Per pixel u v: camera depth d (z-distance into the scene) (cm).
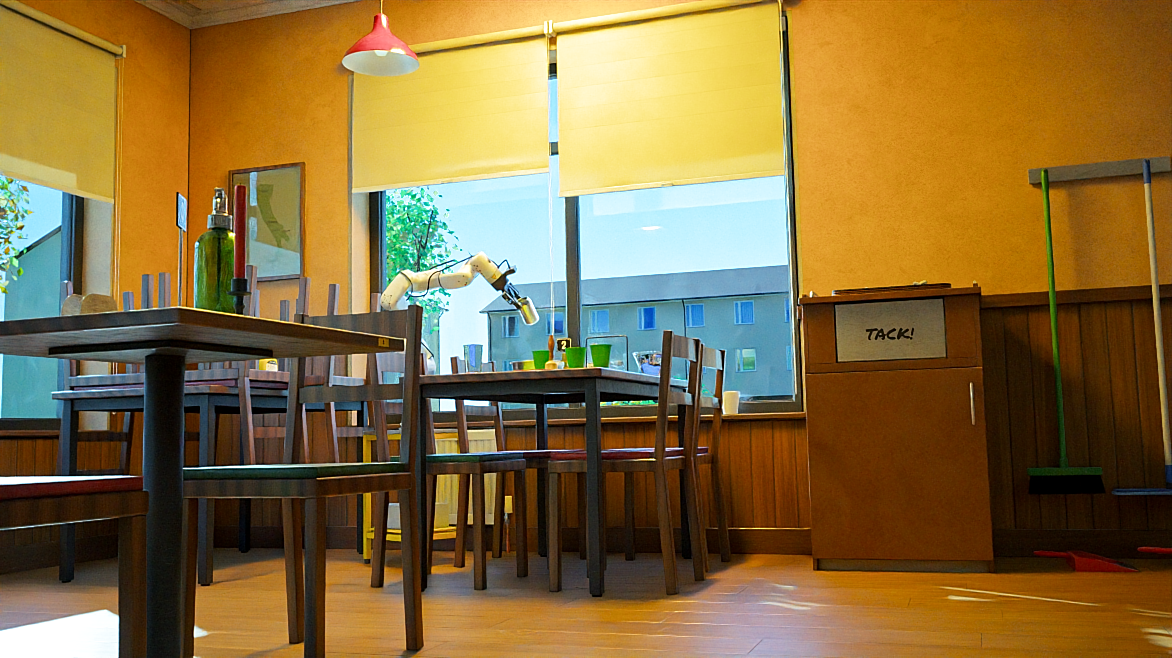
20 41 481.6
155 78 566.1
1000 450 442.9
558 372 361.3
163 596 214.5
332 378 472.9
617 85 507.1
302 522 544.7
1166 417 417.8
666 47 501.2
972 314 399.4
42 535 482.1
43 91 491.8
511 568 438.3
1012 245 448.5
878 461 403.7
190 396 414.4
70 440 430.1
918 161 463.6
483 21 536.6
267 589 391.5
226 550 542.4
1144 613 299.1
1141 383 428.4
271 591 385.9
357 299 551.1
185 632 246.1
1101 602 319.5
